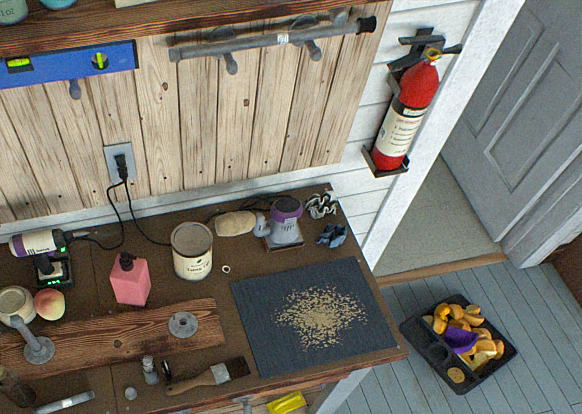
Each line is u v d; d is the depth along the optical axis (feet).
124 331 3.997
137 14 2.453
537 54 6.492
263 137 4.005
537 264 7.760
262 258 4.390
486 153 7.780
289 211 4.073
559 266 7.703
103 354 3.906
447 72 3.900
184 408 3.858
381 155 4.248
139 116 3.569
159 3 2.494
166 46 3.128
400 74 3.811
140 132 3.676
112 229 4.539
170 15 2.449
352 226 5.614
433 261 7.866
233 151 4.066
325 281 4.261
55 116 3.391
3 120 3.325
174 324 4.005
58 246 3.788
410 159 4.695
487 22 3.548
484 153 7.801
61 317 4.127
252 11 2.485
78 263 4.371
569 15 5.947
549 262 7.849
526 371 7.012
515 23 6.749
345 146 4.413
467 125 8.068
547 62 6.395
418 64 3.597
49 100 3.277
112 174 3.955
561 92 6.265
